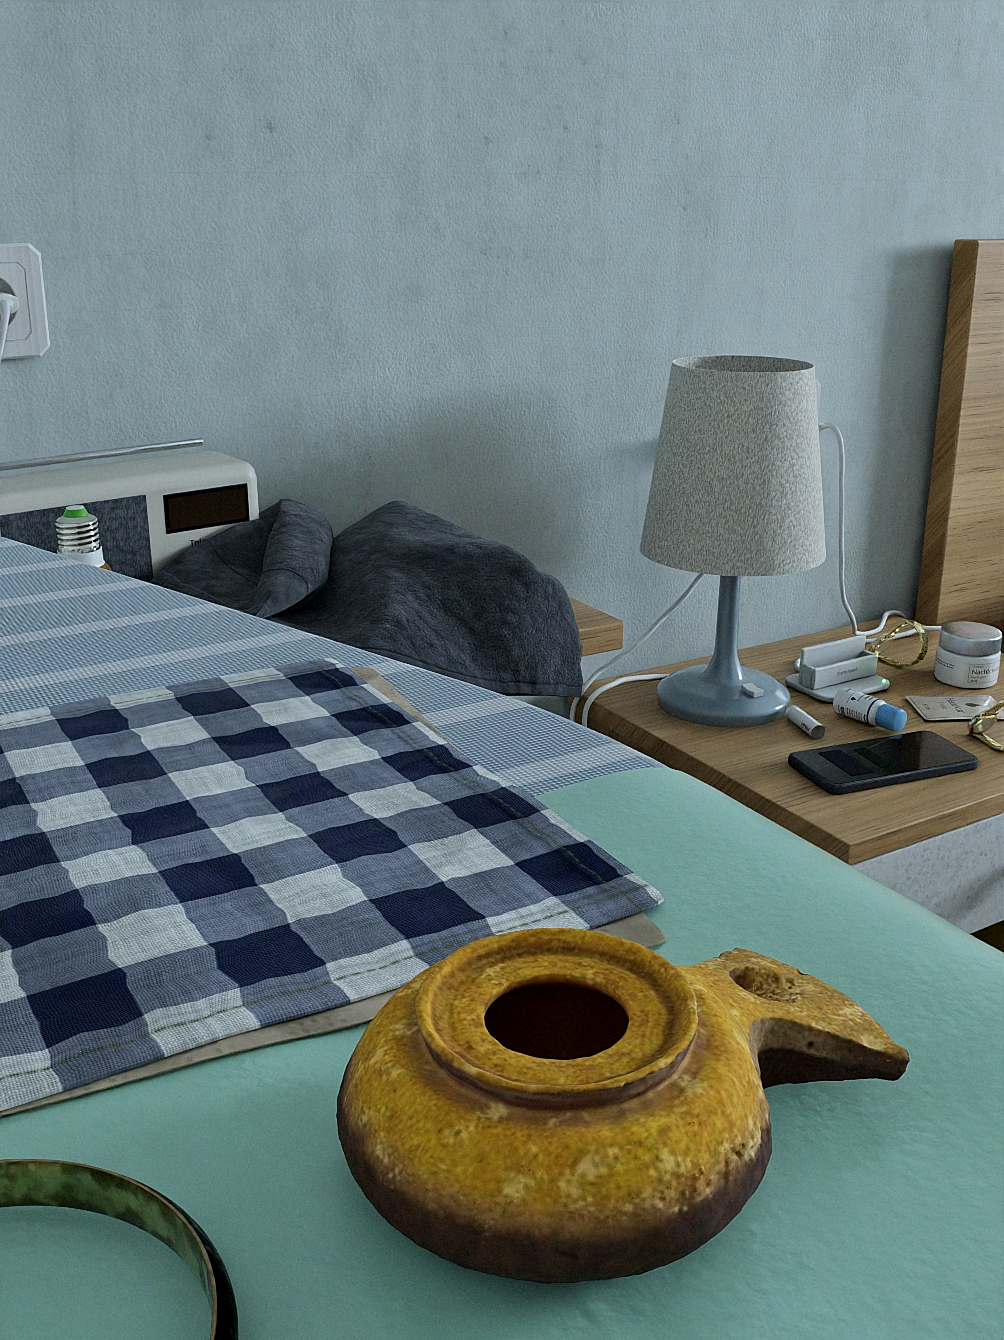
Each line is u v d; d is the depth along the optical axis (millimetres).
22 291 925
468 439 1162
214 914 261
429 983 194
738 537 1108
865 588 1483
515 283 1139
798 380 1092
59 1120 206
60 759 338
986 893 1092
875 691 1265
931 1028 227
